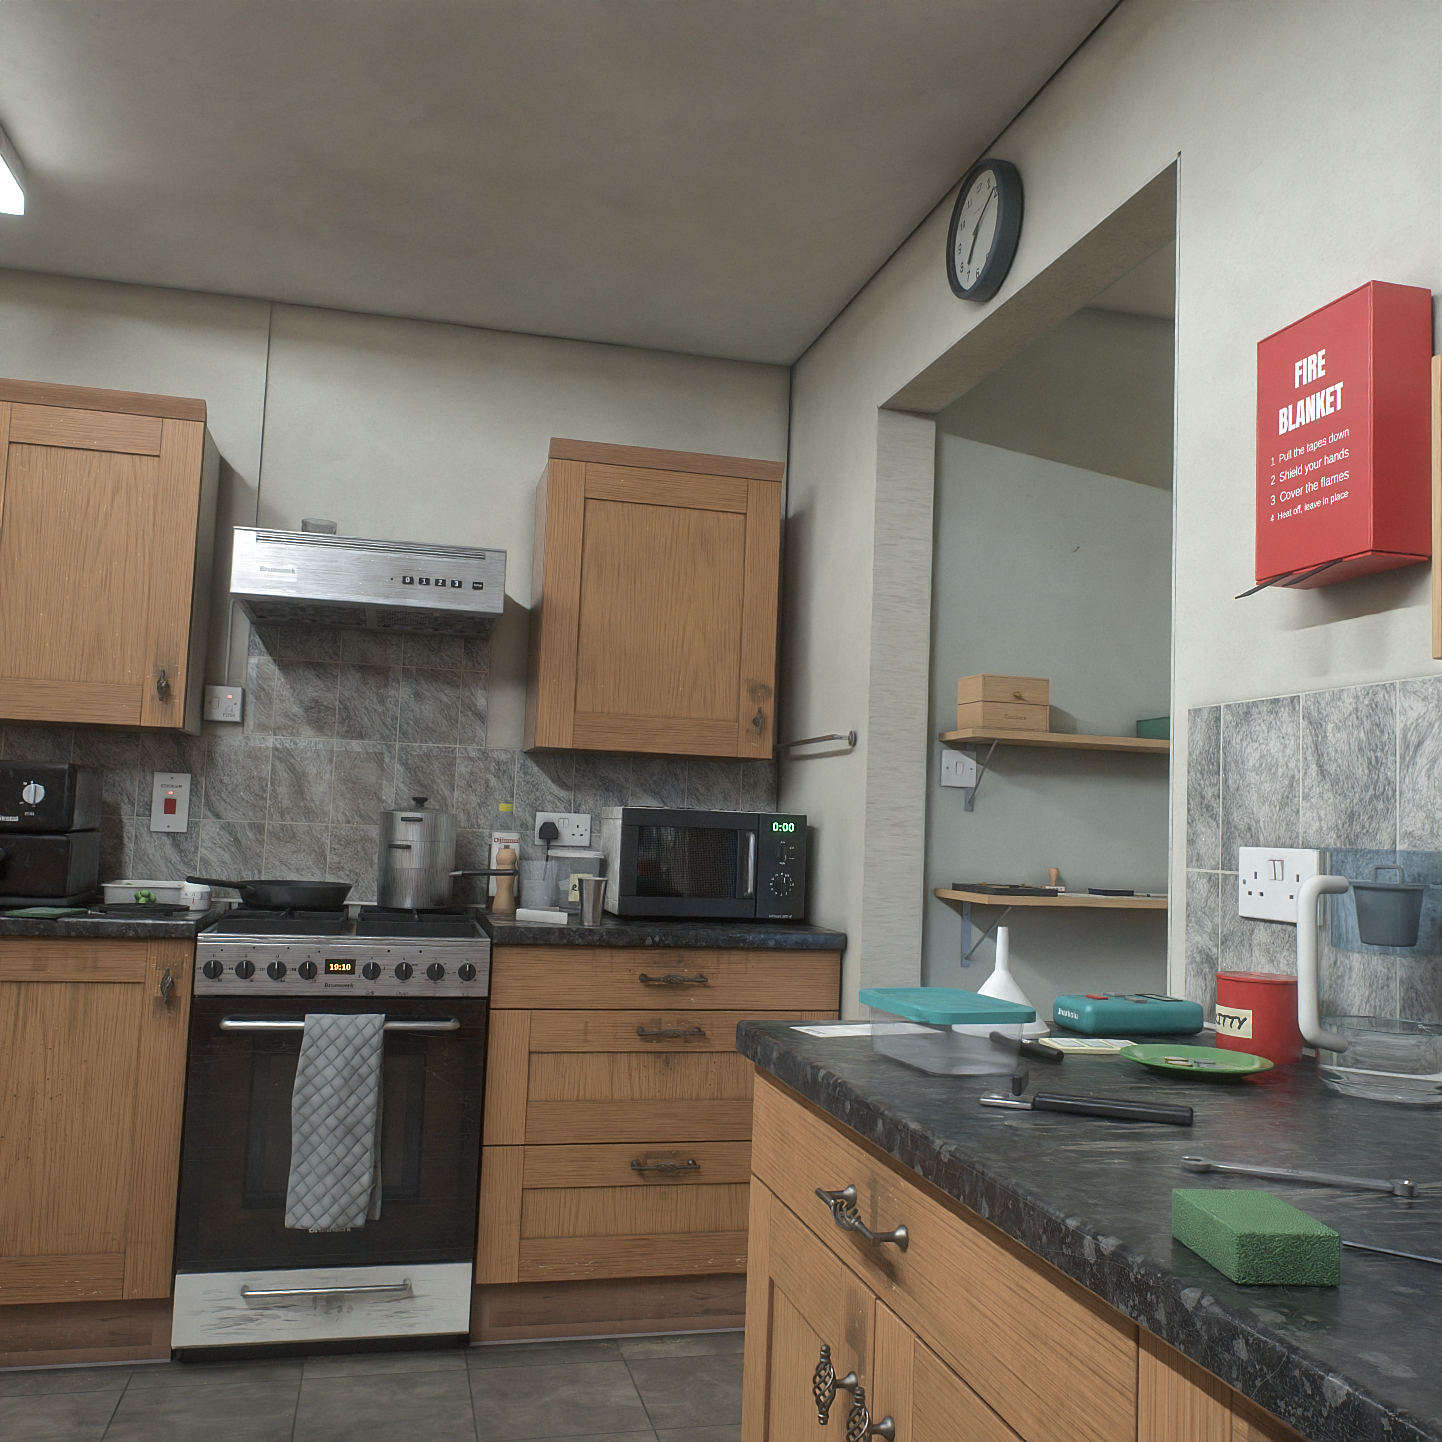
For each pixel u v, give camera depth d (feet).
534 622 11.145
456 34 7.290
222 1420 8.123
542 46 7.372
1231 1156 3.266
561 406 11.798
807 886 11.043
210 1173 8.803
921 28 7.072
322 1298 8.943
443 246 10.009
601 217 9.427
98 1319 8.854
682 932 9.690
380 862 10.421
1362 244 4.954
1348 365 4.597
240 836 10.881
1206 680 5.755
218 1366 8.905
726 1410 8.536
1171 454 10.798
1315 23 5.292
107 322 10.897
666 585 10.905
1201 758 5.714
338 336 11.367
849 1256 4.104
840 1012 10.077
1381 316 4.506
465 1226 9.175
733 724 10.940
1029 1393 2.957
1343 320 4.635
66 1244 8.664
